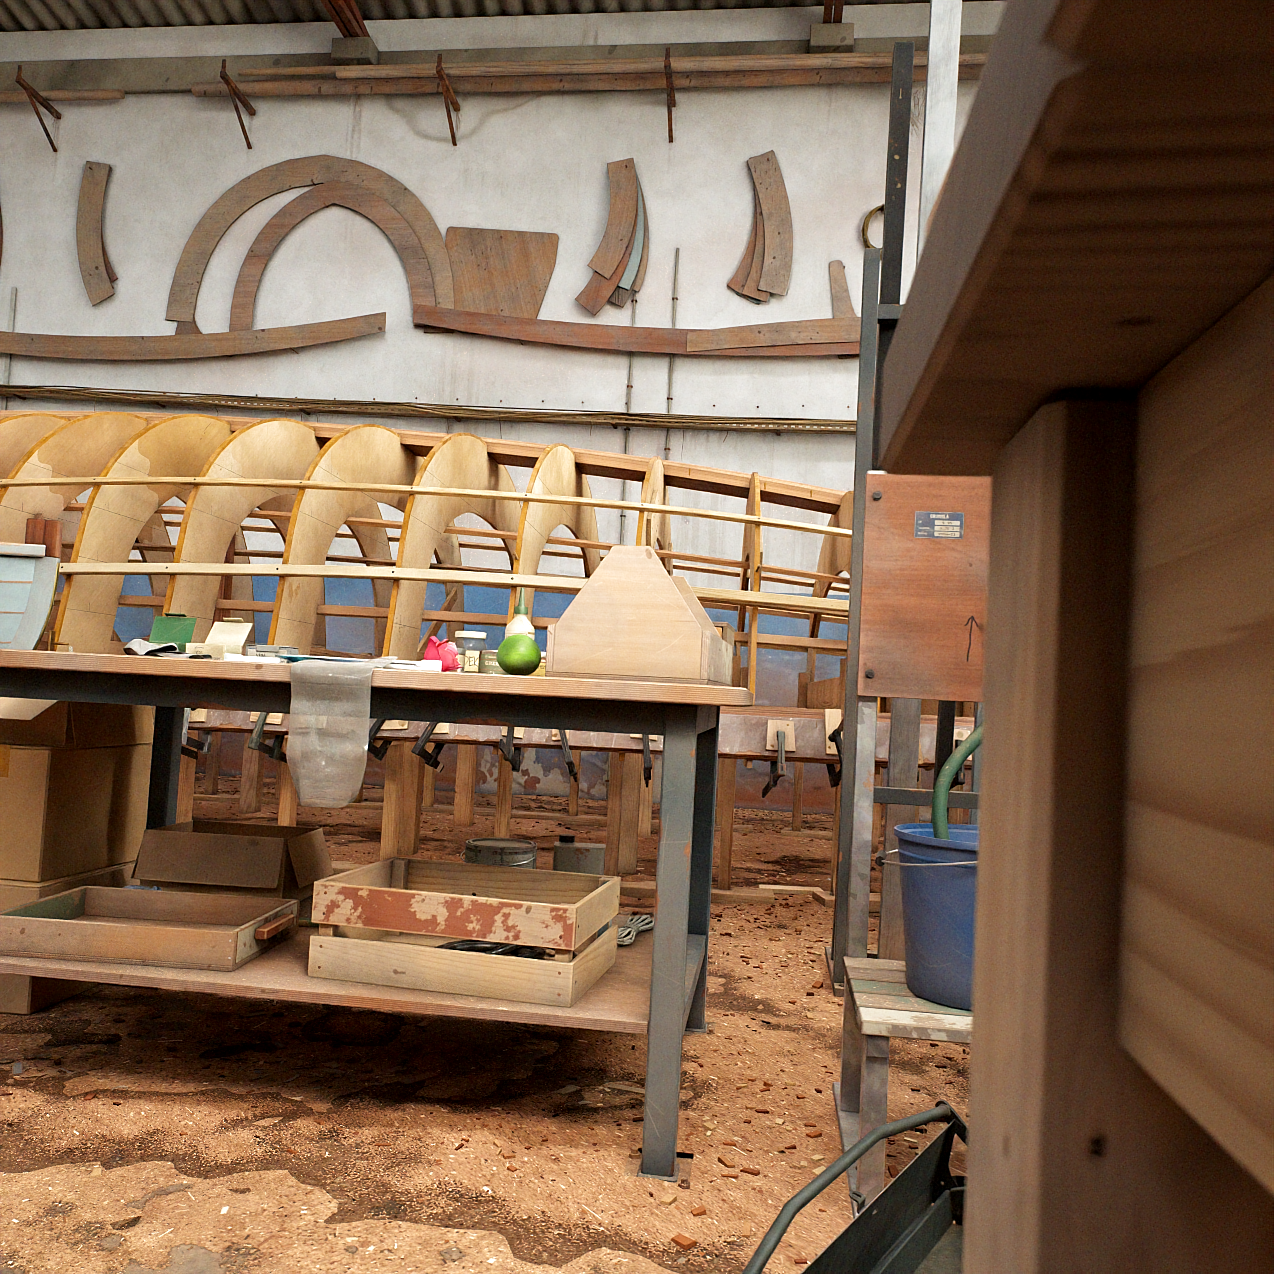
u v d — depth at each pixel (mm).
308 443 5026
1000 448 325
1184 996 211
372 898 1776
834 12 7246
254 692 1750
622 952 2077
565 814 6103
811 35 7353
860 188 7447
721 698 1601
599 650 1682
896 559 1898
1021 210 173
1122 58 131
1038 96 152
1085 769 254
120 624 7964
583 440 7593
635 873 4463
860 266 7414
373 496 4714
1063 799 254
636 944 2151
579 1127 1794
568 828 5765
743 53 7562
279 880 2295
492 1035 2273
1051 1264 248
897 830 1676
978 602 1876
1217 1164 245
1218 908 197
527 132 7786
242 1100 1853
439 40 7918
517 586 3701
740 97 7597
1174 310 210
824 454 7367
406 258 7804
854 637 2751
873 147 7452
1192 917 208
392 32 7970
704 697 1590
